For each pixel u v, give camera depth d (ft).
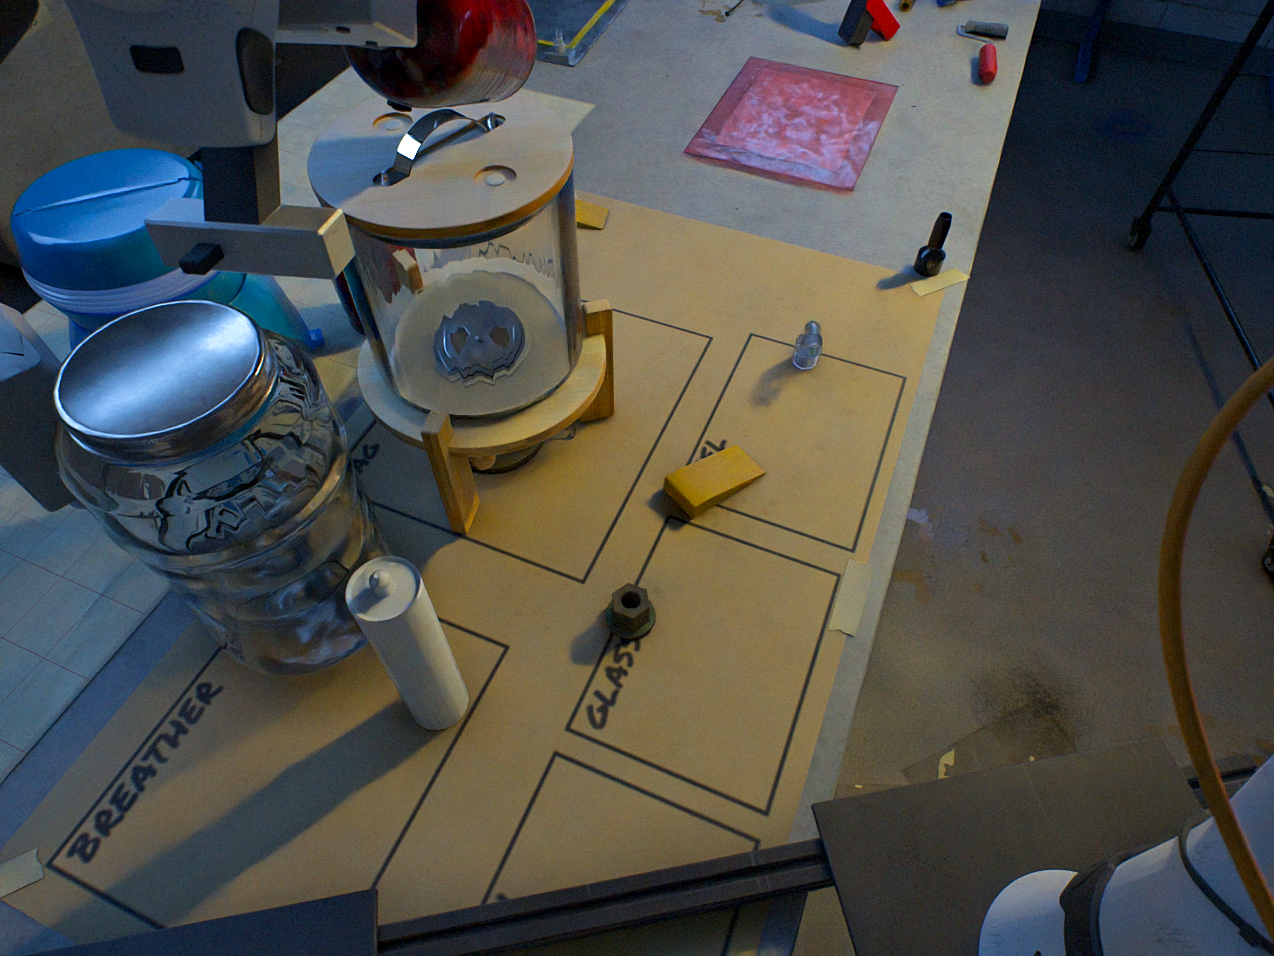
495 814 2.090
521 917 1.877
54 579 2.502
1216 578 5.945
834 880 1.900
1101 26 10.885
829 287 3.377
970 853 1.934
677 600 2.474
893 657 5.545
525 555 2.568
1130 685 5.434
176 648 2.366
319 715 2.247
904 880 1.897
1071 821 1.980
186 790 2.121
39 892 1.972
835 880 1.897
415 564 2.545
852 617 2.440
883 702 5.349
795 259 3.489
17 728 2.217
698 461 2.745
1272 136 9.672
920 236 3.600
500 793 2.123
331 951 1.800
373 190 1.874
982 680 5.448
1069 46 11.040
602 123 4.160
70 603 2.452
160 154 2.592
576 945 1.912
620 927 1.906
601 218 3.640
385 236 1.825
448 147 2.005
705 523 2.648
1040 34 11.222
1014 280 8.004
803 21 4.888
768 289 3.367
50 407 2.021
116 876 1.995
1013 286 7.948
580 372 2.488
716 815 2.093
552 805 2.105
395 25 1.200
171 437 1.513
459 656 2.357
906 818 1.981
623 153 3.991
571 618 2.434
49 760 2.169
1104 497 6.388
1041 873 1.882
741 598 2.480
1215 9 10.300
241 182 1.189
